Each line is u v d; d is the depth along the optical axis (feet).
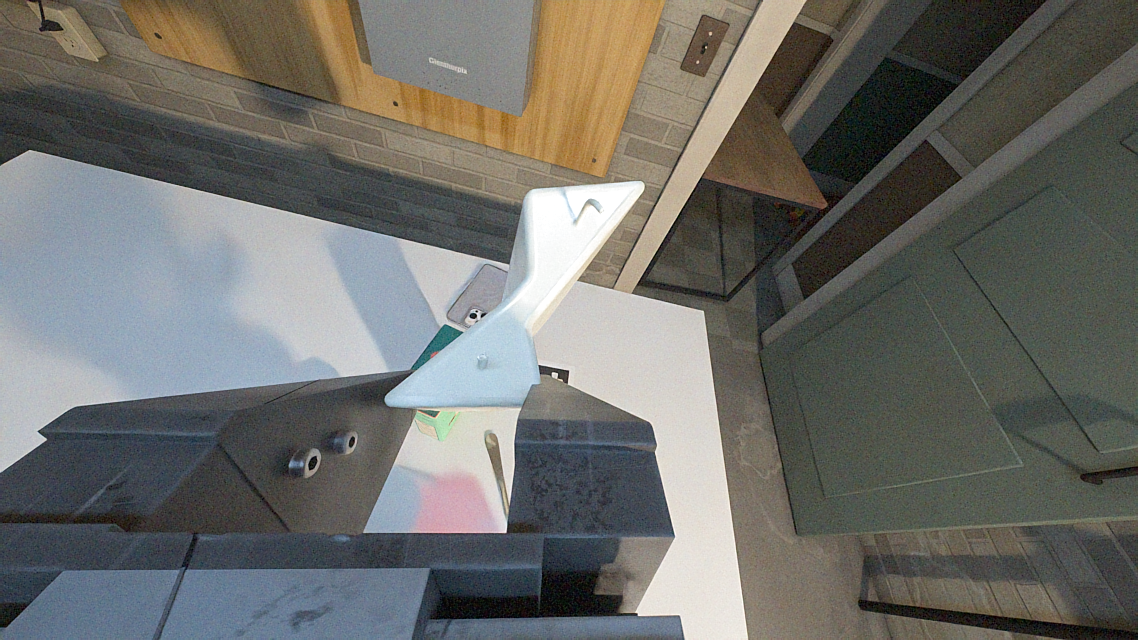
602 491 0.184
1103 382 2.583
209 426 0.187
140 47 3.179
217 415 0.192
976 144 4.609
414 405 0.326
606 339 2.246
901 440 3.801
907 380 3.884
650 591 1.559
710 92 3.090
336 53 3.032
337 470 0.295
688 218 8.330
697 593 1.598
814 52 8.100
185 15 2.898
